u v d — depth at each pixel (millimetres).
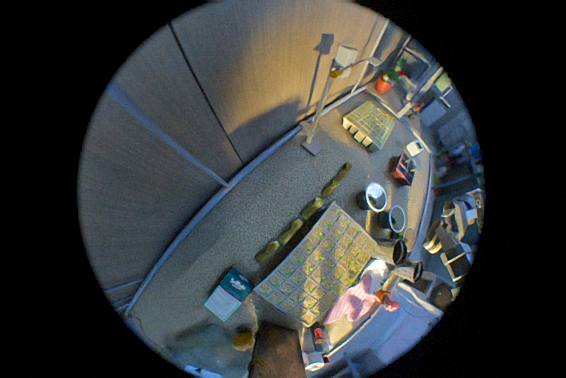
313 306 233
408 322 621
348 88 509
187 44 56
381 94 592
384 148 437
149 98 74
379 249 265
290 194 368
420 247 984
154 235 233
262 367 93
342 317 252
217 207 354
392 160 420
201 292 272
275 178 382
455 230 119
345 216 303
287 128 431
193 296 264
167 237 294
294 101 322
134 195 133
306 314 225
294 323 252
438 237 120
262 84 198
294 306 235
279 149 412
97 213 65
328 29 127
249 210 354
